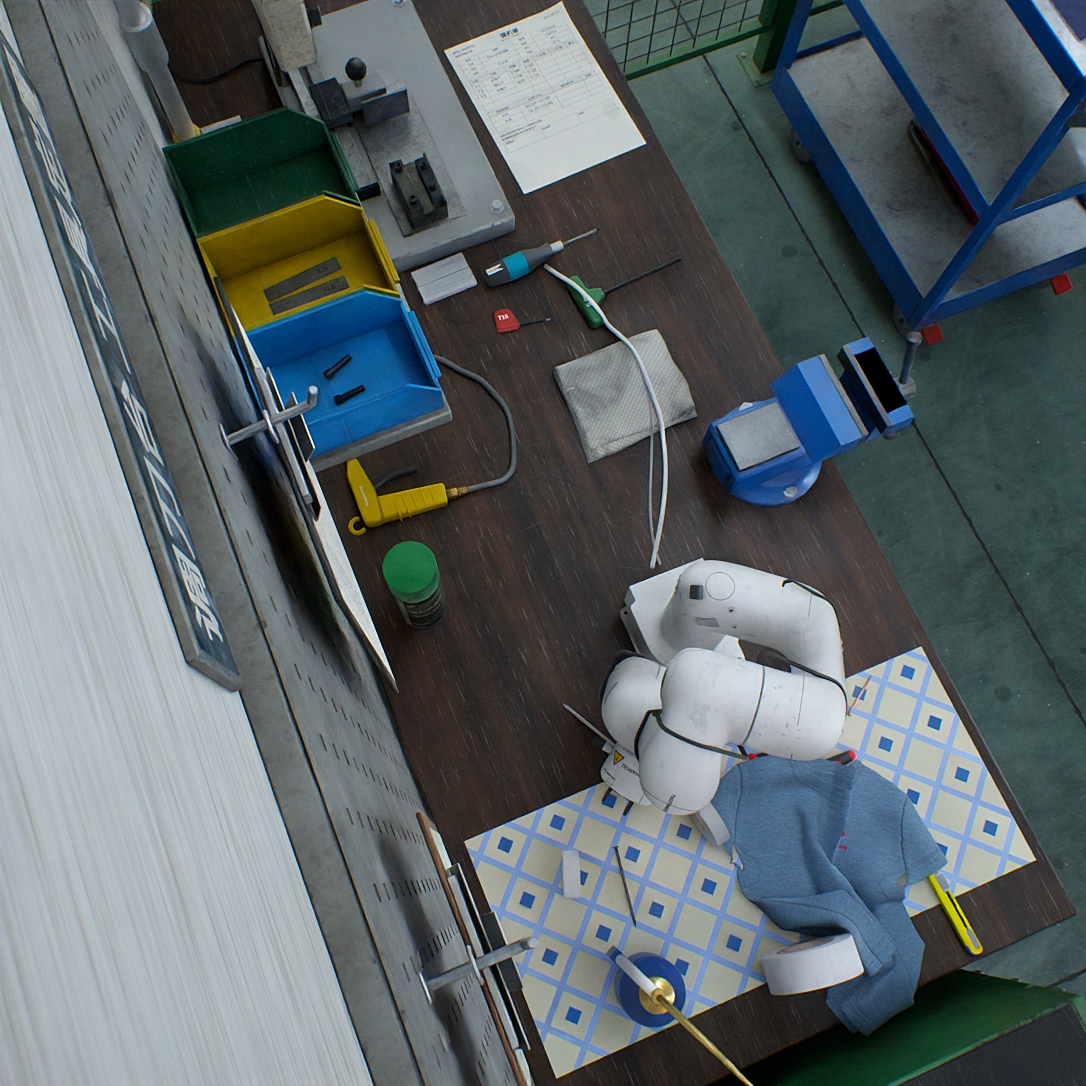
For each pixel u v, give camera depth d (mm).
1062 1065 1168
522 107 1715
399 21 1717
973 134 2046
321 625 786
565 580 1487
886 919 1349
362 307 1027
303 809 476
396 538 1507
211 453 548
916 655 1449
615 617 1471
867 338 1442
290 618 605
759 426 1439
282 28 1430
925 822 1386
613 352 1561
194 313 763
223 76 1734
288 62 1488
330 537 789
